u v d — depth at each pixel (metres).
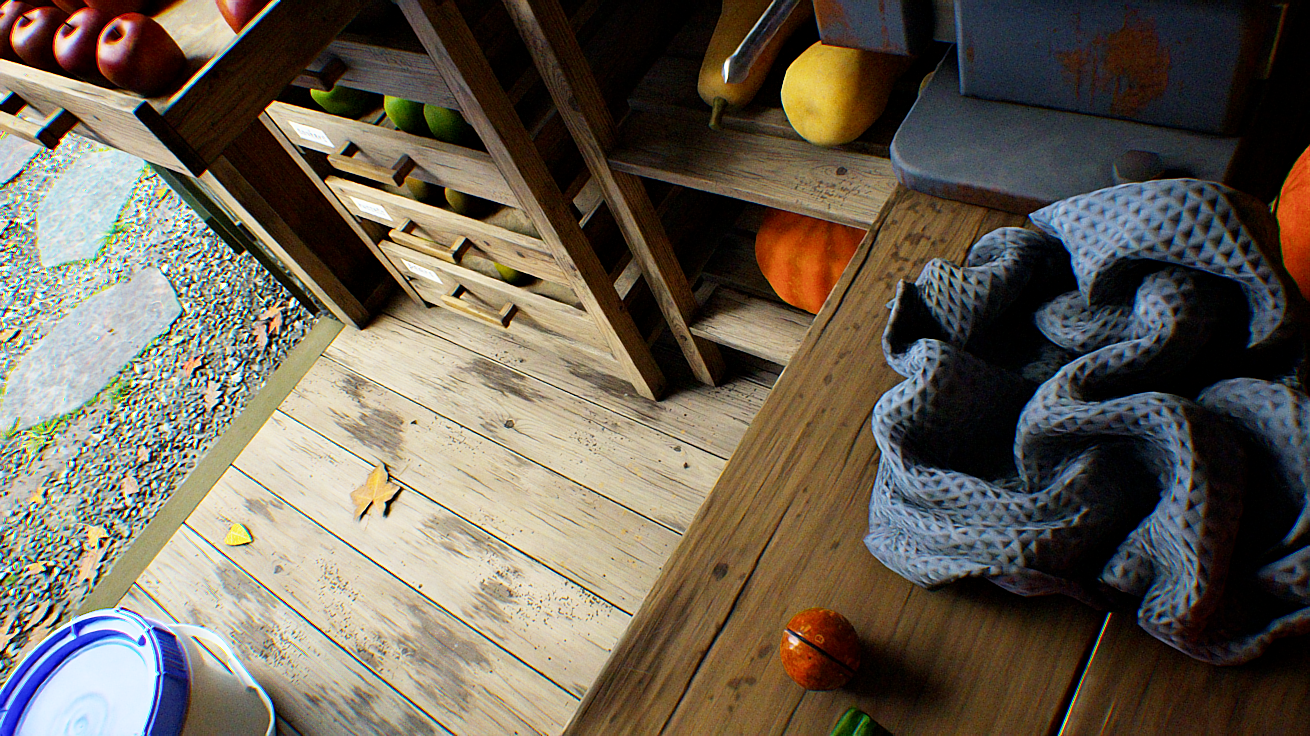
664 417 1.443
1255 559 0.251
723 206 1.503
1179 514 0.246
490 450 1.520
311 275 1.662
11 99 0.927
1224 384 0.265
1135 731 0.252
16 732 1.200
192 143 0.782
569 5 1.073
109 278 2.236
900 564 0.281
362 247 1.810
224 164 1.464
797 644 0.273
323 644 1.409
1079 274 0.295
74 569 1.697
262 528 1.588
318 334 1.835
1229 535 0.243
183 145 0.776
